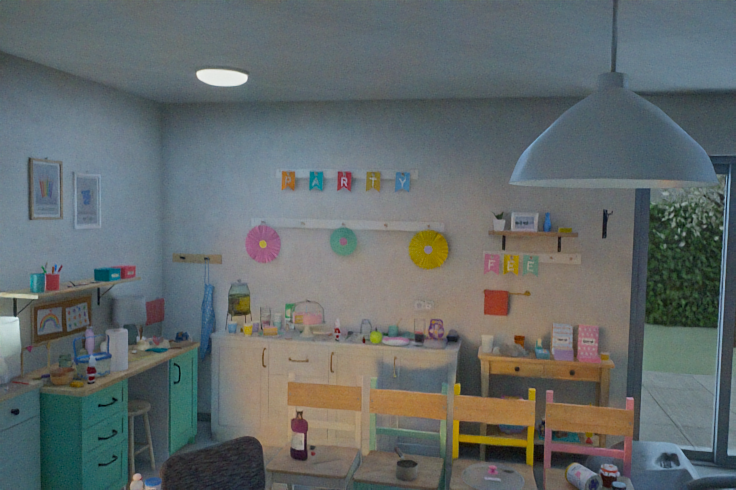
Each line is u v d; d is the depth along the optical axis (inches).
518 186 177.61
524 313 179.04
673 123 49.83
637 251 174.16
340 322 190.46
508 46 122.52
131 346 169.56
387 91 171.46
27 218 143.85
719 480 127.56
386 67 142.70
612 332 174.36
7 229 138.13
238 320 197.32
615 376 174.78
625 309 173.34
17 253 141.22
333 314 190.79
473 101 178.99
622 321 173.67
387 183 185.32
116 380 141.68
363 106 185.64
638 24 106.68
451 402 168.68
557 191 175.49
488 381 171.14
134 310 173.01
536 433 173.93
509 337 180.25
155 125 195.34
